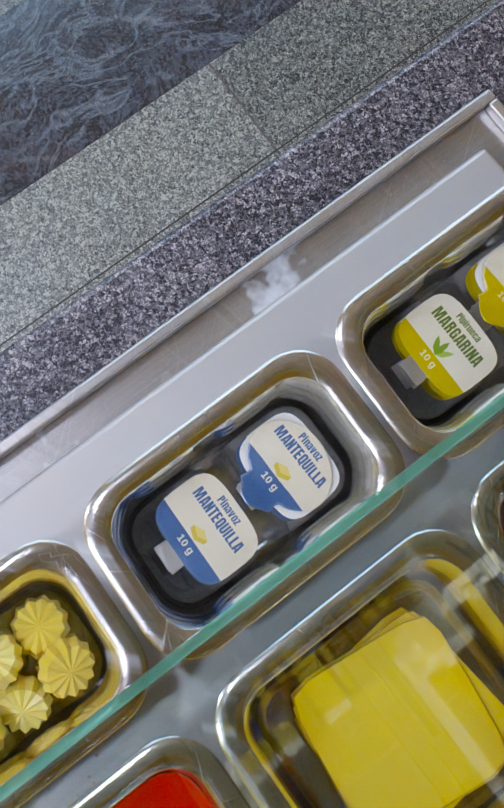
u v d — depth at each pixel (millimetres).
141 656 765
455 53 984
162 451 801
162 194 1842
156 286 928
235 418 817
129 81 1893
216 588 834
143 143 1865
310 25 1923
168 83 1893
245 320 909
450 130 940
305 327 890
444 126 939
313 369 817
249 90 1891
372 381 815
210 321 908
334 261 904
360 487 823
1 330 1781
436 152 947
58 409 875
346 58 1907
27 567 780
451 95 974
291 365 818
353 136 963
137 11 1927
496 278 856
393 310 874
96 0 1932
